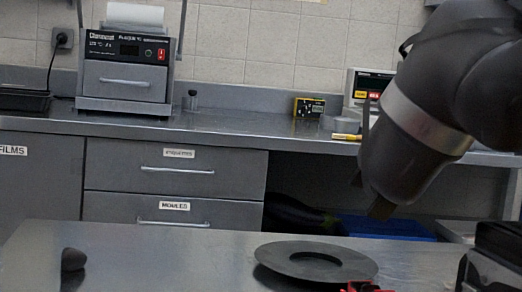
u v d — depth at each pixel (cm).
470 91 42.5
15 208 189.2
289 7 257.4
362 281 66.3
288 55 260.4
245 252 82.7
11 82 247.6
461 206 280.0
